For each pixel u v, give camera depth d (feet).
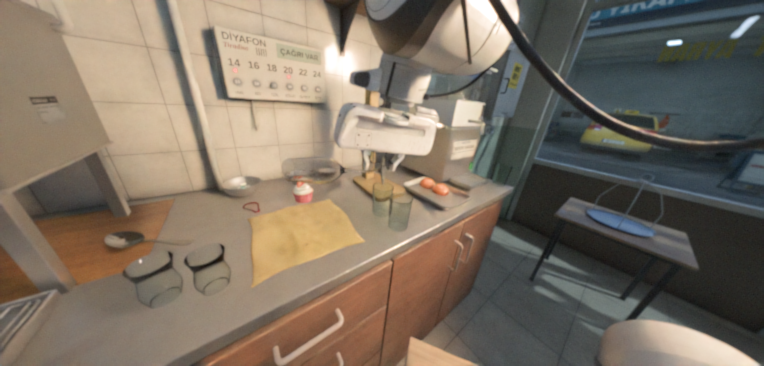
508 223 7.509
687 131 28.736
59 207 1.763
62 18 1.296
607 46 28.098
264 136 2.541
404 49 0.595
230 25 2.012
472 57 0.705
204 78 2.032
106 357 0.868
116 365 0.846
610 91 33.865
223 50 1.940
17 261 0.975
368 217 2.050
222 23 1.974
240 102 2.275
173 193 2.197
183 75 1.937
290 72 2.344
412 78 0.936
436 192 2.666
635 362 0.507
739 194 12.801
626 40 23.934
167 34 1.792
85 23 1.535
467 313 4.114
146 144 1.947
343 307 1.618
